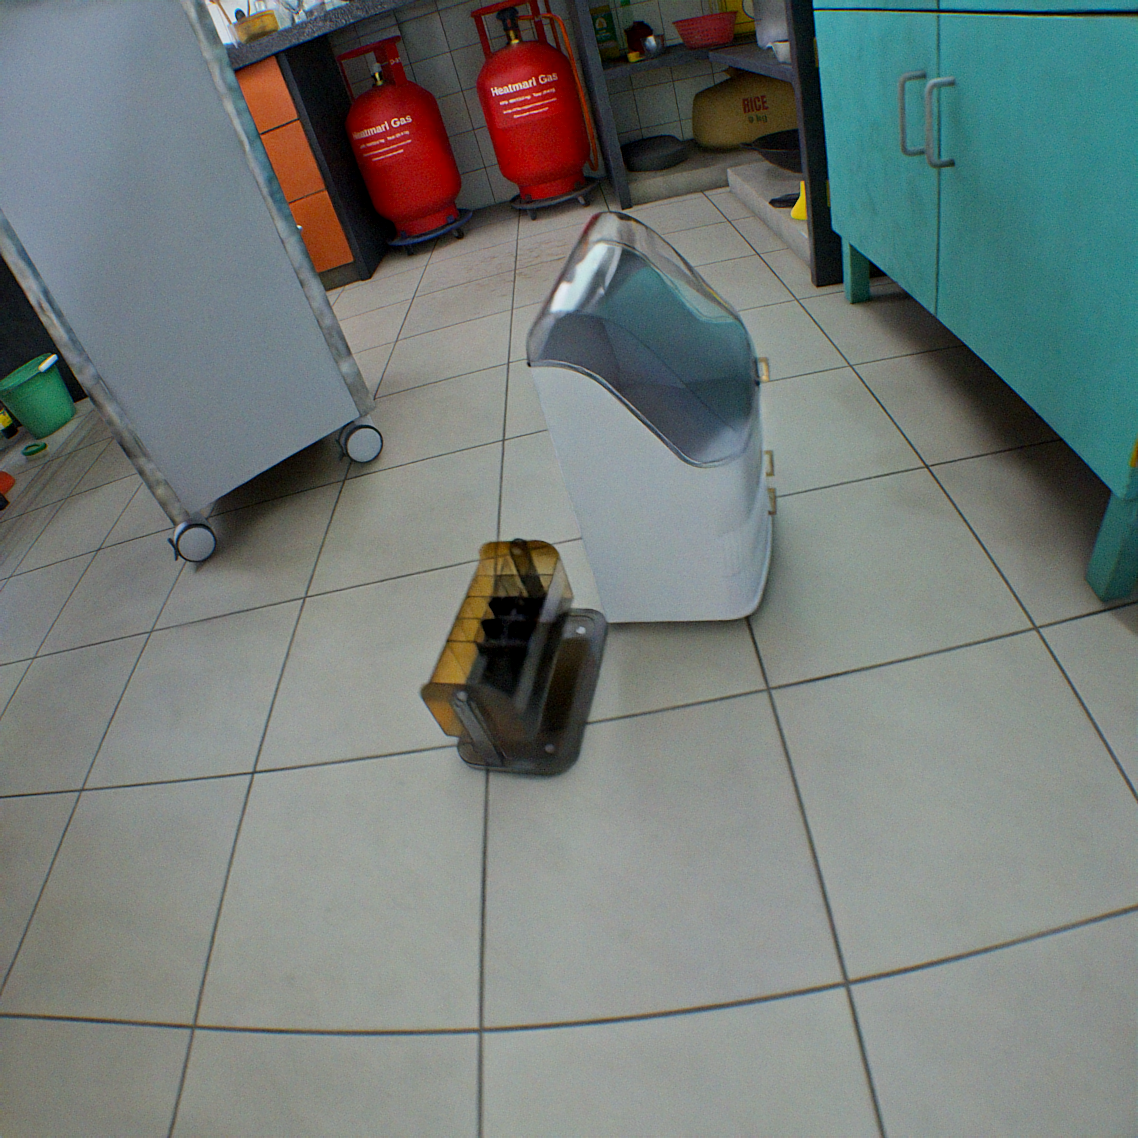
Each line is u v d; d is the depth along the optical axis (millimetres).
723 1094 446
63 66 705
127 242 857
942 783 582
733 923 544
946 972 467
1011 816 540
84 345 887
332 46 2101
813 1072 441
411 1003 549
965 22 594
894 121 828
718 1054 469
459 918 602
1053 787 546
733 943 531
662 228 1853
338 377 1143
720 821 615
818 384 1096
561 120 1974
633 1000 516
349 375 1146
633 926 562
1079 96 479
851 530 842
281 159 1877
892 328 1179
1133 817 502
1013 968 452
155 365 963
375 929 609
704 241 1702
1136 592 661
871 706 661
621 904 580
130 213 840
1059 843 509
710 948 533
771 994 493
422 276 2042
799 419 1037
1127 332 511
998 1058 411
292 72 1733
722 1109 438
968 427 931
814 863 563
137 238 862
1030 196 593
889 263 998
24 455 1889
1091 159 490
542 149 2013
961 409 964
